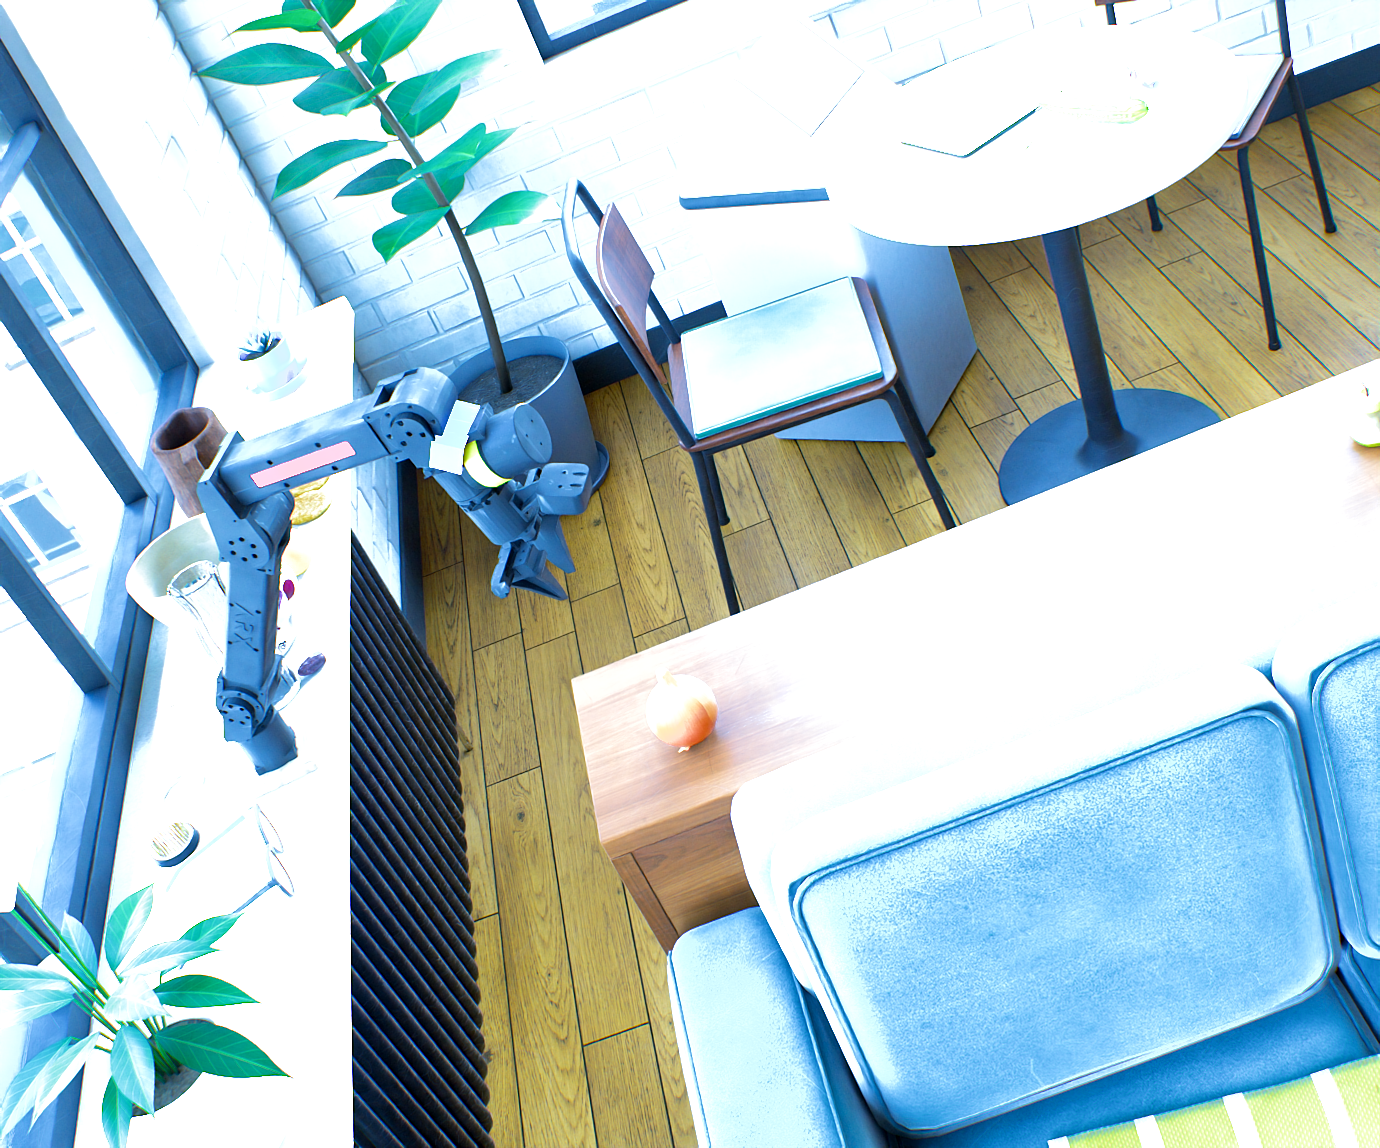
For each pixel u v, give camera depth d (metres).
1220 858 1.433
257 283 3.221
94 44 2.722
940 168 2.585
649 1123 2.284
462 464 1.510
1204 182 3.701
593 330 3.884
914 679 1.738
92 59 2.689
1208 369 3.153
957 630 1.772
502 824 2.885
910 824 1.432
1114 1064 1.575
